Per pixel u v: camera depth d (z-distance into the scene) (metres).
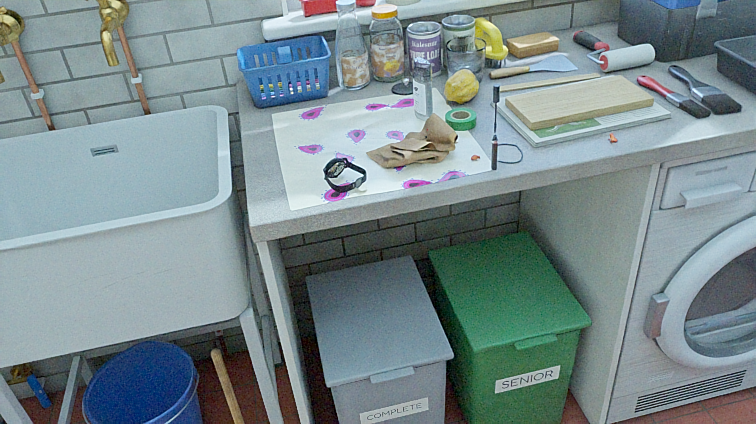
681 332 1.444
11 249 1.094
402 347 1.435
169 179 1.540
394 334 1.470
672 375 1.613
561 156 1.119
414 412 1.515
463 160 1.132
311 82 1.362
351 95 1.398
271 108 1.375
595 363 1.595
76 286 1.173
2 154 1.419
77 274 1.157
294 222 1.035
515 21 1.593
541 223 1.767
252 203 1.073
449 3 1.456
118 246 1.141
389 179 1.100
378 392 1.439
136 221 1.109
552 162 1.105
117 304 1.221
